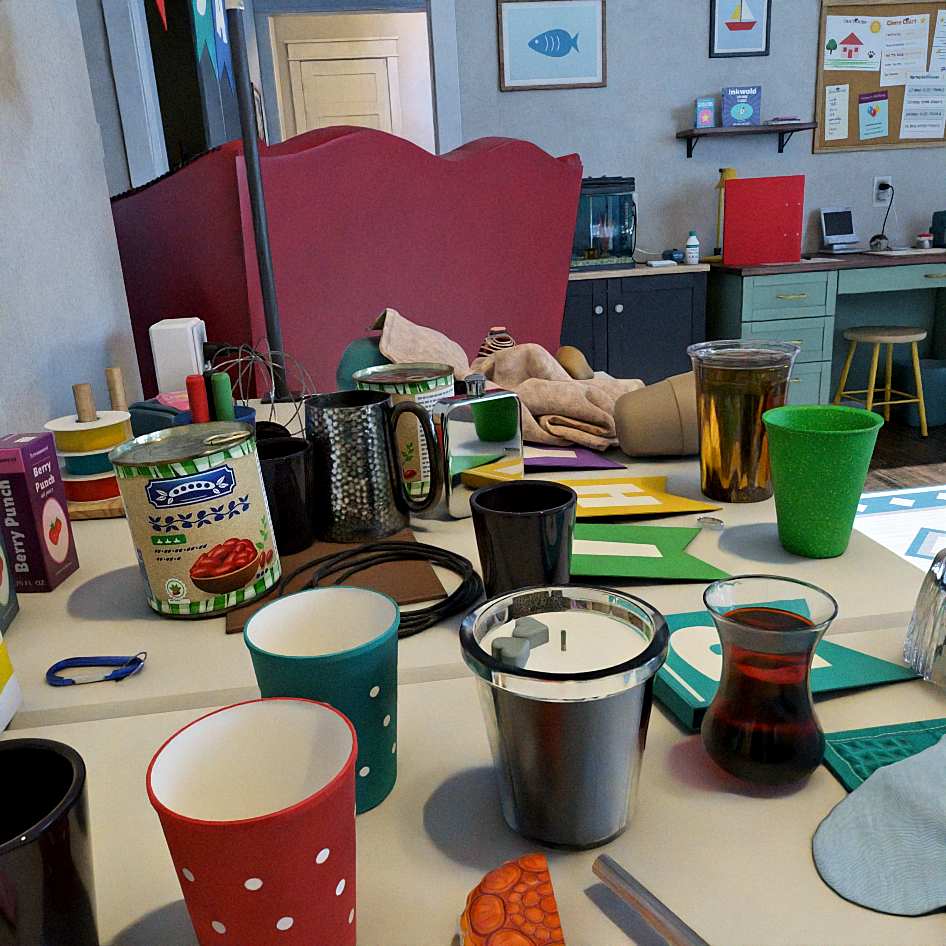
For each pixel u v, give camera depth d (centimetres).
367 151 153.8
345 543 72.1
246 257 136.3
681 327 333.9
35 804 32.3
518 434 78.1
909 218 373.3
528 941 29.2
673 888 34.5
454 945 32.4
